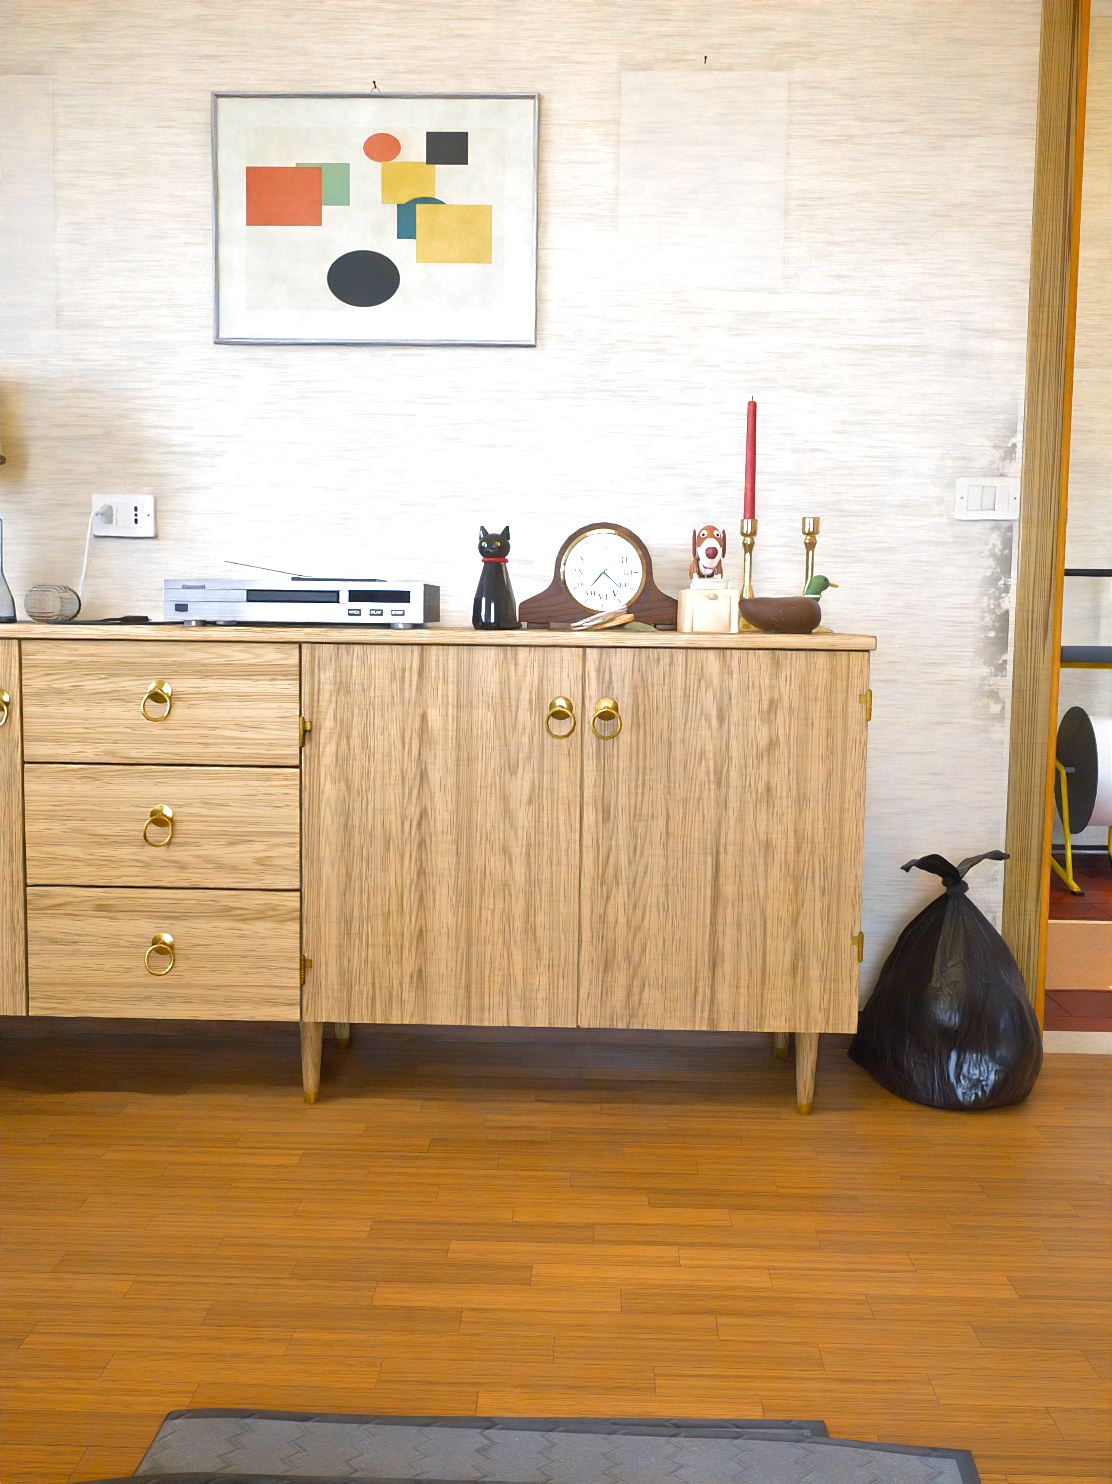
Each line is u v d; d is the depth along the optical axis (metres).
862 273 2.586
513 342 2.600
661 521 2.638
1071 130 2.541
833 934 2.253
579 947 2.288
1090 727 4.266
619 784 2.241
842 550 2.633
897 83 2.554
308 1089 2.370
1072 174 2.548
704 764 2.234
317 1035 2.361
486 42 2.568
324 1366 1.552
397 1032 2.731
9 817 2.275
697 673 2.221
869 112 2.560
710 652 2.217
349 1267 1.786
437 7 2.565
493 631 2.217
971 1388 1.525
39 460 2.661
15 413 2.655
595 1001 2.274
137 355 2.638
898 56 2.550
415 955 2.276
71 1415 1.451
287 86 2.586
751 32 2.553
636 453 2.628
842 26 2.548
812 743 2.226
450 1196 2.006
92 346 2.639
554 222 2.594
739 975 2.263
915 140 2.562
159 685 2.244
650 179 2.582
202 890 2.277
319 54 2.579
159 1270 1.771
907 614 2.640
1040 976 2.694
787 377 2.607
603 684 2.227
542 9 2.560
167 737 2.255
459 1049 2.679
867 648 2.201
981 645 2.641
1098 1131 2.295
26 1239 1.852
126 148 2.604
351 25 2.573
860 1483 1.331
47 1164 2.102
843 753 2.226
